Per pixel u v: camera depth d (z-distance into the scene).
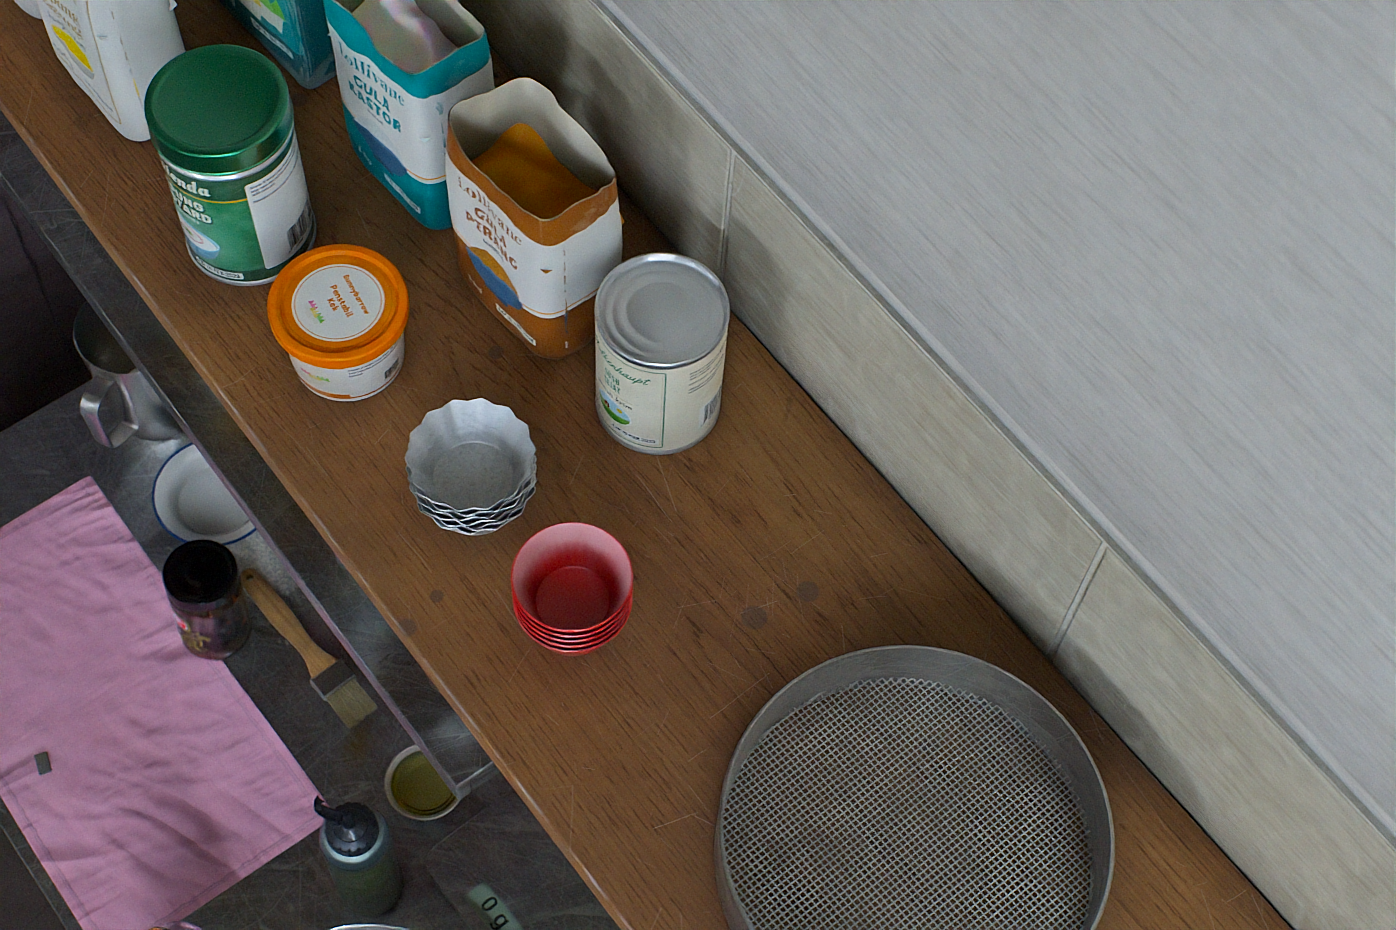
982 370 1.016
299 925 1.809
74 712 1.895
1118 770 1.091
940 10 0.869
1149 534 0.968
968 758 1.081
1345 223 0.727
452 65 1.119
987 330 0.990
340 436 1.170
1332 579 0.859
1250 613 0.930
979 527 1.106
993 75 0.863
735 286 1.201
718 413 1.184
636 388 1.111
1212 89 0.748
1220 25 0.724
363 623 1.462
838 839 1.057
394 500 1.152
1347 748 0.924
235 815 1.854
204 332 1.200
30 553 1.971
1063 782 1.087
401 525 1.144
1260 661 0.946
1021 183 0.891
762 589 1.134
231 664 1.926
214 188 1.130
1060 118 0.839
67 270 1.617
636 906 1.045
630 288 1.111
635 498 1.158
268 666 1.926
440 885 1.813
